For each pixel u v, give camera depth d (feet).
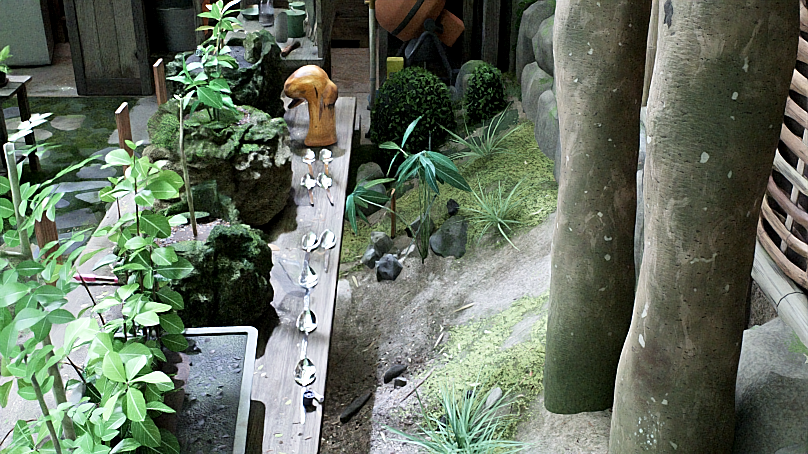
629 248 6.538
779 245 6.379
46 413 2.483
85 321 4.627
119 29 17.225
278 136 7.753
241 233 6.020
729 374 4.889
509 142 12.417
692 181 4.484
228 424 4.758
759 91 4.285
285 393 5.637
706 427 4.972
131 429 4.070
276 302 6.602
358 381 9.583
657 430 5.043
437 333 9.467
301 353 5.975
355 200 11.717
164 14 17.408
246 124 7.565
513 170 11.671
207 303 5.866
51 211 2.323
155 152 7.465
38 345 6.085
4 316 2.319
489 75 13.387
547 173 11.158
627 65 6.315
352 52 20.772
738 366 5.437
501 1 14.663
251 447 5.185
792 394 5.089
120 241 5.127
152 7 17.524
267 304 6.419
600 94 6.313
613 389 6.859
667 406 4.968
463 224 11.038
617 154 6.371
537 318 8.422
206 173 7.221
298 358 5.975
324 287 6.800
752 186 4.491
